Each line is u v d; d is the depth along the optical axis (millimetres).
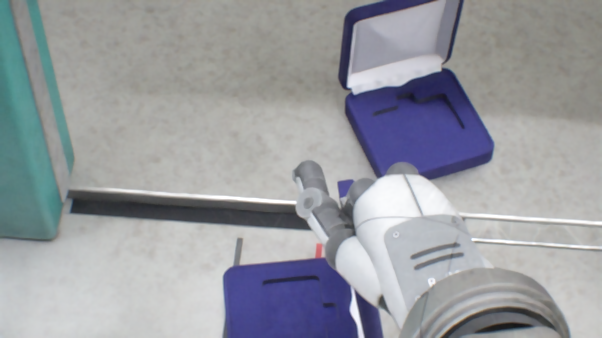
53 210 774
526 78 871
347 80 835
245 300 746
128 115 852
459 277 461
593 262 776
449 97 844
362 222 521
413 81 853
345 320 737
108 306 758
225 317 752
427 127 834
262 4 917
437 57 856
